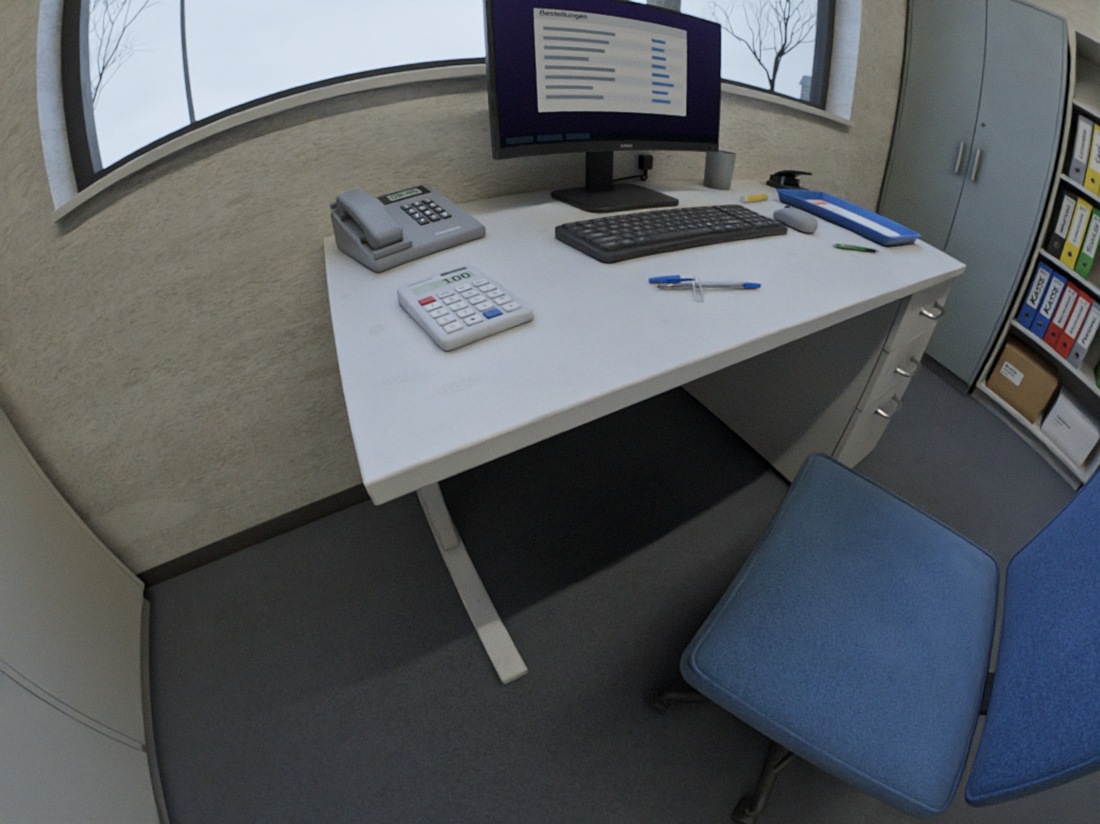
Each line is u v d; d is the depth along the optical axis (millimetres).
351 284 521
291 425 907
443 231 595
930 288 739
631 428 1393
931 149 1237
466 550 1018
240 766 573
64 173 313
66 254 375
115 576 657
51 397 465
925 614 432
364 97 589
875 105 1221
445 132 714
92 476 612
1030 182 876
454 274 477
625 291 482
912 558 505
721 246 622
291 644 824
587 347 392
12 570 284
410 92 627
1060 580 287
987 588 442
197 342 668
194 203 521
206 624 814
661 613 934
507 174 838
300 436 937
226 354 723
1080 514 297
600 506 1165
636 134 723
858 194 1517
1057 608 267
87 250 409
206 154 483
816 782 605
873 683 373
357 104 591
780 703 384
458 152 755
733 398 1294
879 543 532
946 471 1226
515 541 1081
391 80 577
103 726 368
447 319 401
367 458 288
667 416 1437
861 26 924
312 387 888
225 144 495
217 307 660
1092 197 640
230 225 590
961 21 723
